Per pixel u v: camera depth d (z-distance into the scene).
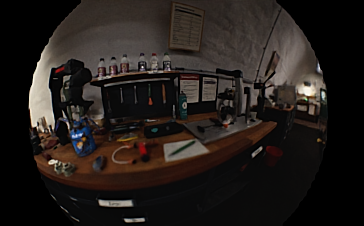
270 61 1.054
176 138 0.380
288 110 0.727
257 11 0.378
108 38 0.436
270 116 1.043
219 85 1.029
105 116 0.588
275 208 0.250
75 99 0.202
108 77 0.420
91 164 0.185
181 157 0.249
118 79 0.503
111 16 0.321
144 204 0.221
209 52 0.771
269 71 1.171
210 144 0.308
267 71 1.216
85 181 0.119
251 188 0.612
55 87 0.183
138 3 0.323
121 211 0.200
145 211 0.234
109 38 0.439
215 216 0.450
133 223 0.238
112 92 0.577
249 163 0.572
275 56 0.933
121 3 0.272
